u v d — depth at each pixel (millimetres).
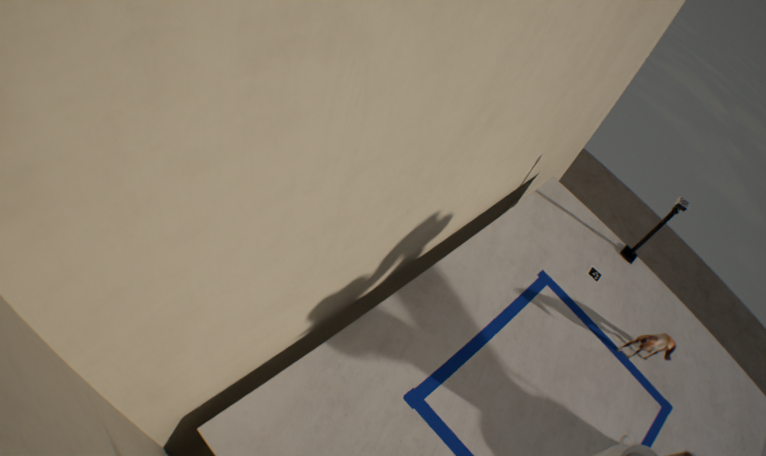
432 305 1239
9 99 238
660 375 1270
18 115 251
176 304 586
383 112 600
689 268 2782
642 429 1145
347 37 438
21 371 289
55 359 435
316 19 390
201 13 303
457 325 1220
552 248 1473
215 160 441
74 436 331
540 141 1360
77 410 400
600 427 1125
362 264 1024
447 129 791
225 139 429
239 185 500
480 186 1243
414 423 1036
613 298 1410
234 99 397
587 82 1243
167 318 595
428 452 1001
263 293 763
